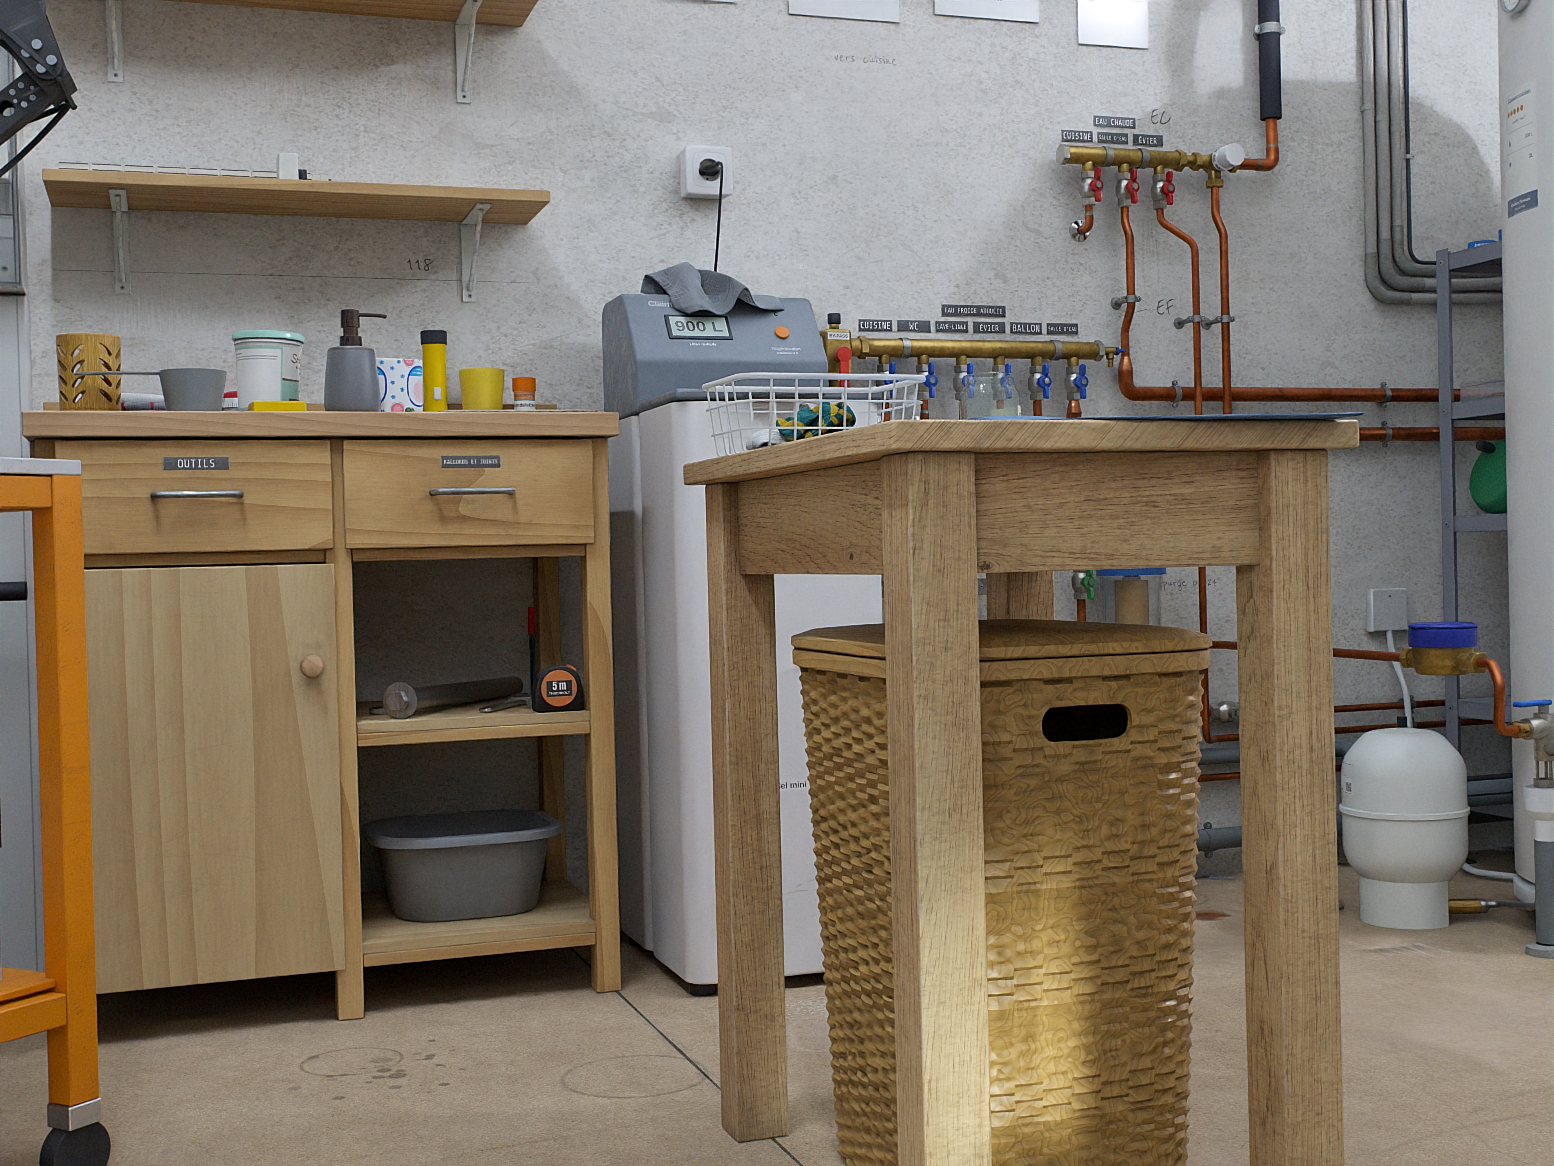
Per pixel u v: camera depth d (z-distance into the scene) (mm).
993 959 1577
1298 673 1557
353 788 2507
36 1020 1794
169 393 2443
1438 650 2770
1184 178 3419
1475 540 3640
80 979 1838
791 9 3154
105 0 2788
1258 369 3473
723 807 1950
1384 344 3568
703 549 2568
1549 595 2801
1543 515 2809
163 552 2410
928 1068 1444
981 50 3280
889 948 1672
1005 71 3295
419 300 2950
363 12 2901
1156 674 1613
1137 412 3387
